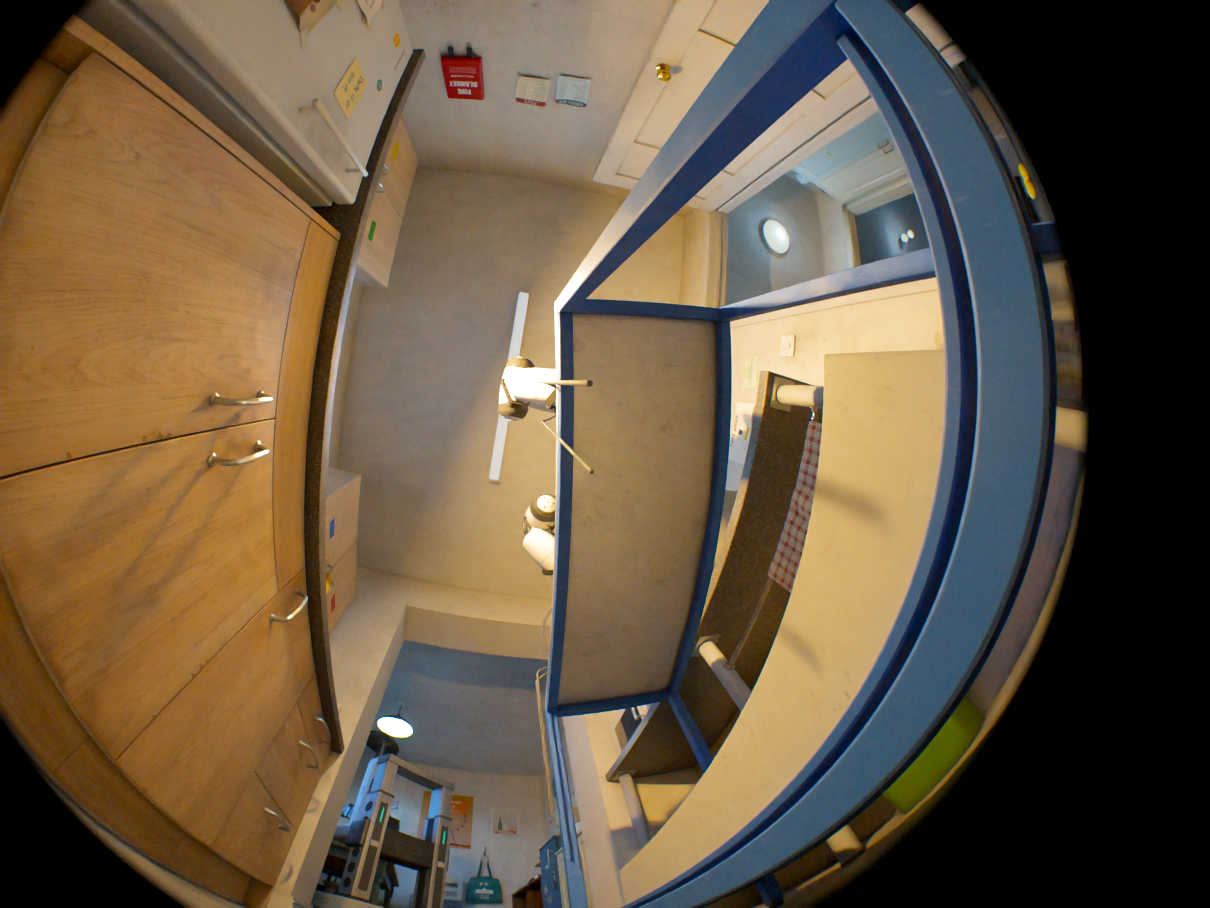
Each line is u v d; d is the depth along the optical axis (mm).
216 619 431
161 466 334
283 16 221
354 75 471
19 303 90
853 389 123
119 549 246
